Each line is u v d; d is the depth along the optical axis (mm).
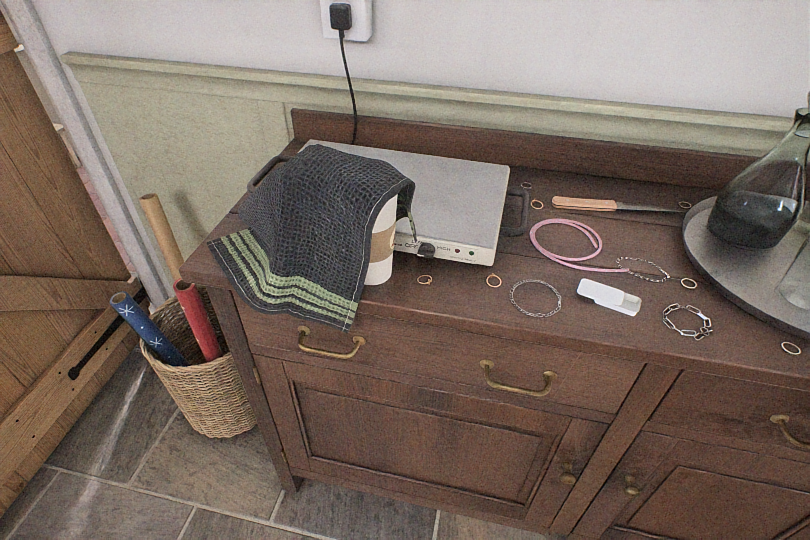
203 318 1032
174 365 1239
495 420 814
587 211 823
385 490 1115
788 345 601
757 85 796
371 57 910
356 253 611
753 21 740
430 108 935
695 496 837
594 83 851
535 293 668
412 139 949
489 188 791
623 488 866
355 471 1081
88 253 1358
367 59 914
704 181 872
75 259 1315
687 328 621
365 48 901
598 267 713
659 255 734
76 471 1296
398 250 717
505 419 806
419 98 918
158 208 1135
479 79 892
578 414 751
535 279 690
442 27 846
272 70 970
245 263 707
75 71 1064
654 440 750
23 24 1008
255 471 1298
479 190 786
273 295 652
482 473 958
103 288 1407
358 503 1236
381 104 953
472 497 1033
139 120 1119
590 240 761
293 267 645
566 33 809
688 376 639
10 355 1160
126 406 1447
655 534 969
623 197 858
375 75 932
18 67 1086
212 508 1227
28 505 1226
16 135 1102
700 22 756
